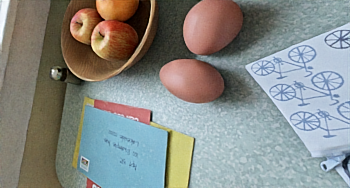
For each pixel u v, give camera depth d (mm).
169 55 397
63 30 540
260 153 289
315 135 246
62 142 576
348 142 231
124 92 455
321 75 255
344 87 243
